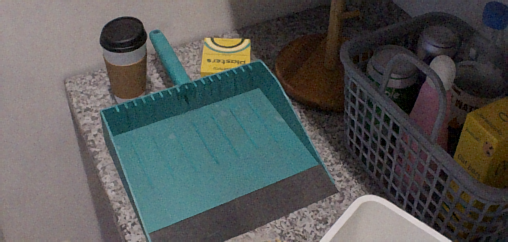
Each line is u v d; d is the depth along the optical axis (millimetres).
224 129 781
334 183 716
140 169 722
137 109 760
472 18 788
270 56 915
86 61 865
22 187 931
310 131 789
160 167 725
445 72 603
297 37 957
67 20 813
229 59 866
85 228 1052
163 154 741
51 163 935
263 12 984
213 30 952
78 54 852
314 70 862
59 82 861
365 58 889
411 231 549
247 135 772
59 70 850
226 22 957
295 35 961
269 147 757
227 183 708
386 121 713
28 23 785
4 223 952
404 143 630
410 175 643
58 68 847
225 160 737
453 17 764
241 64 857
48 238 1020
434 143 580
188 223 658
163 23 897
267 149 754
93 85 848
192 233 650
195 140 763
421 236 543
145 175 714
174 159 736
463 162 602
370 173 721
